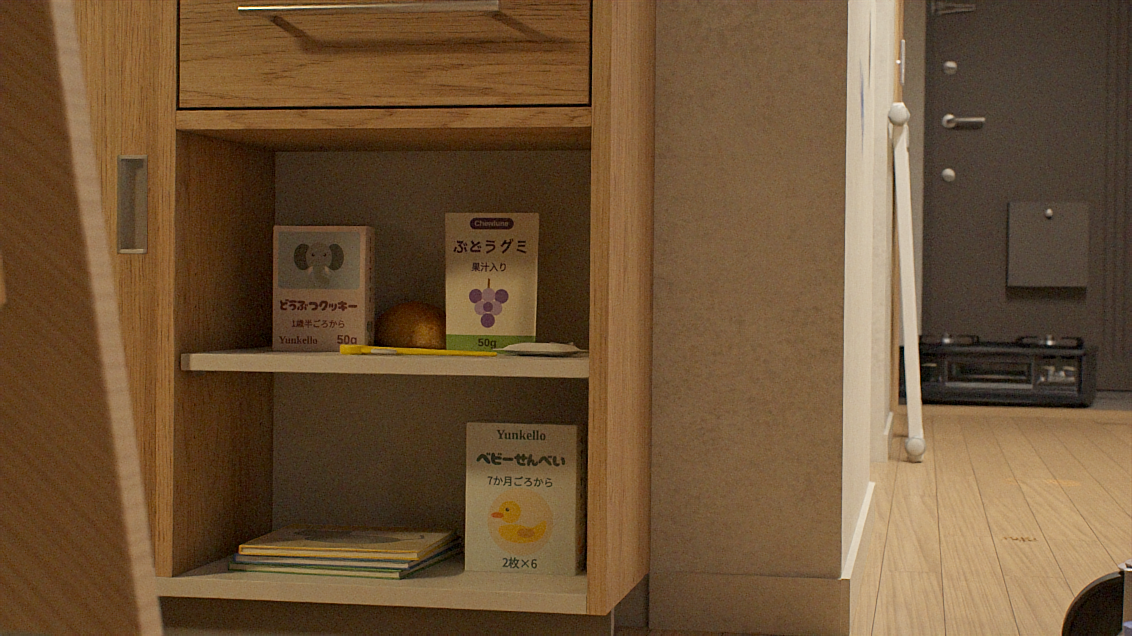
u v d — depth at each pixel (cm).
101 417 79.3
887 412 426.9
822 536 189.6
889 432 405.0
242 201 190.8
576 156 193.9
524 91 167.1
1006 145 676.5
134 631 79.2
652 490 193.1
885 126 383.8
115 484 79.3
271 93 171.8
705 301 191.8
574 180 193.9
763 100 190.4
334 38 170.5
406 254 197.6
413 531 188.5
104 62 177.5
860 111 227.4
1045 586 223.4
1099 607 155.1
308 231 183.8
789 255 190.0
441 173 196.7
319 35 170.8
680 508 192.5
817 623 188.9
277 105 171.7
